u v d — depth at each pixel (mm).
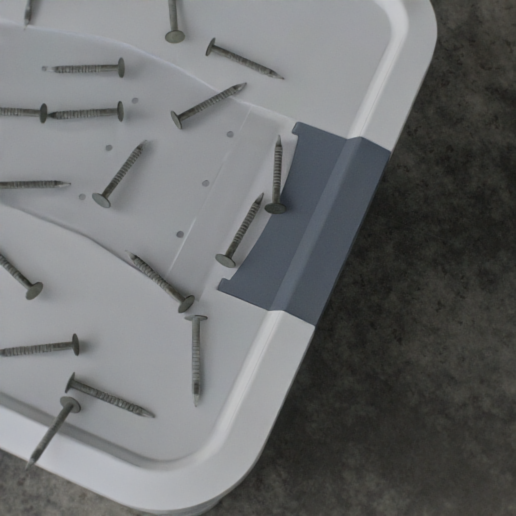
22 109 495
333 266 463
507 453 671
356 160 480
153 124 500
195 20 518
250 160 491
